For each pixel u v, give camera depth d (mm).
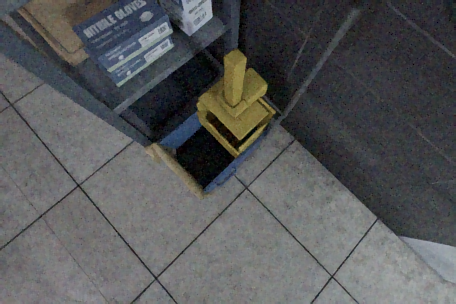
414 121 568
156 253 1001
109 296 949
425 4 389
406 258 1065
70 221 1010
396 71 512
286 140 1171
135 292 959
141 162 1095
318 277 1020
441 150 569
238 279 997
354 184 1043
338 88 686
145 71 645
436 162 607
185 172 824
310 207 1095
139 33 541
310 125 965
